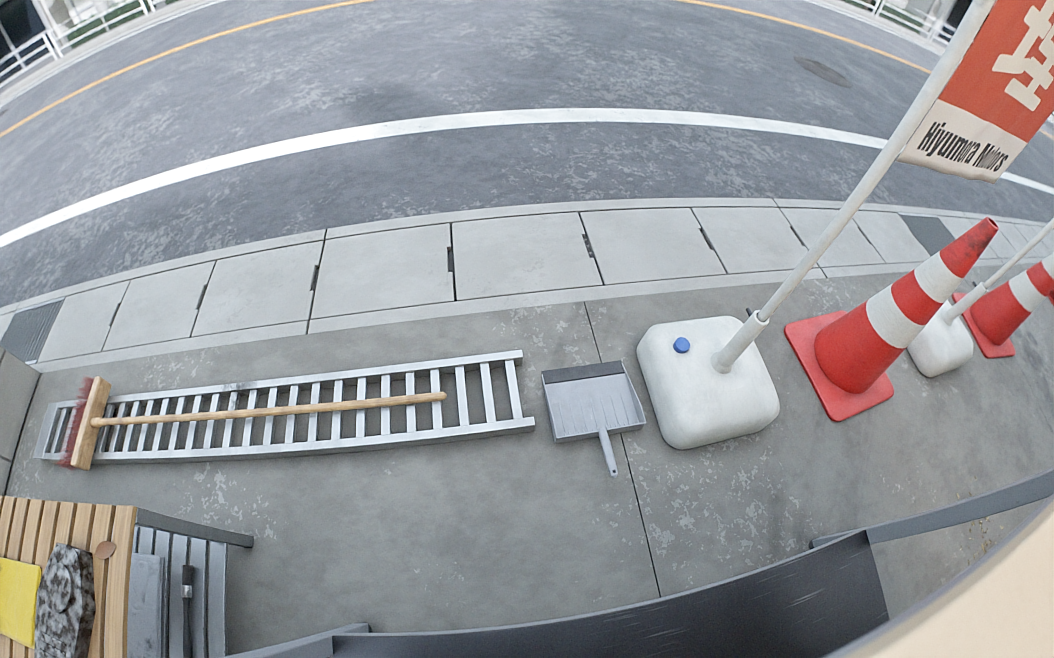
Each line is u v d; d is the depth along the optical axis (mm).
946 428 1056
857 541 679
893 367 1192
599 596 834
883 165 462
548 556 883
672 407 990
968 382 1163
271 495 913
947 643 140
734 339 917
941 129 411
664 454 1025
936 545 842
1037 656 115
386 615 787
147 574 643
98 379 915
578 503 953
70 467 856
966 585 164
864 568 646
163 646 577
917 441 1034
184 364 1097
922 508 910
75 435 811
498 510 938
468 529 910
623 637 606
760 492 966
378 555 861
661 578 855
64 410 919
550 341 1200
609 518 934
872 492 951
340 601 794
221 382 1074
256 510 887
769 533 906
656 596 832
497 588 839
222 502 886
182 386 1055
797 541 890
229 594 762
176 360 1102
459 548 884
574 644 599
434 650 584
